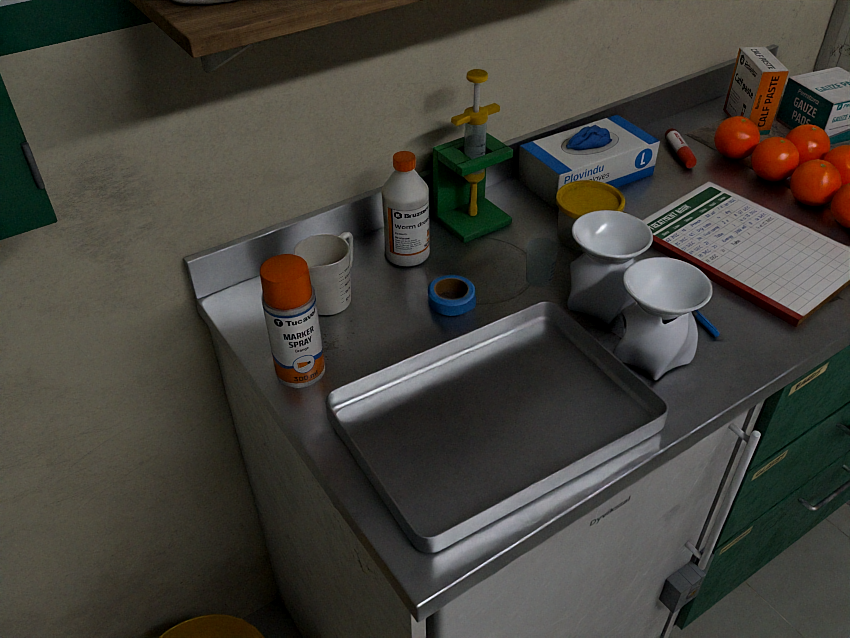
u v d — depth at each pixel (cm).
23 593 133.0
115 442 126.1
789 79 151.2
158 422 128.9
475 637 101.4
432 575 83.3
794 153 135.8
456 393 102.3
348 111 116.2
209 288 117.6
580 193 126.0
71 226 101.7
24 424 114.4
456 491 90.8
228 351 112.1
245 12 79.3
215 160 108.2
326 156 118.5
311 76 109.5
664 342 100.7
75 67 91.3
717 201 133.4
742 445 121.2
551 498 90.4
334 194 123.4
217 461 142.2
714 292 117.7
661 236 126.0
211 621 144.9
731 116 157.1
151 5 81.0
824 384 121.6
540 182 135.5
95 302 109.9
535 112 138.9
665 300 102.6
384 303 116.5
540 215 133.3
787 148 135.5
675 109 159.0
